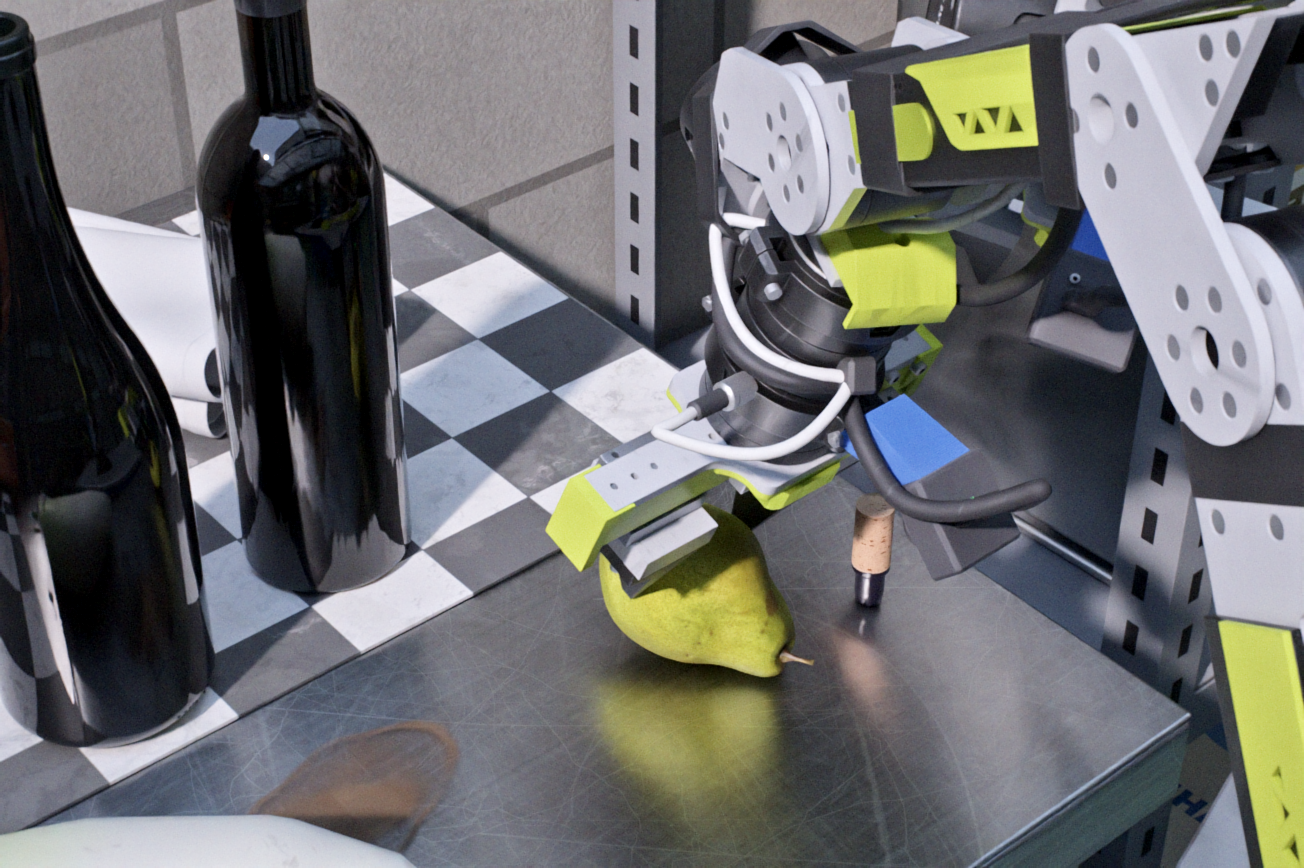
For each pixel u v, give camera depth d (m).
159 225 1.236
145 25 1.223
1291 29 0.489
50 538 0.838
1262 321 0.500
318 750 0.915
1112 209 0.546
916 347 0.911
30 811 0.885
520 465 1.063
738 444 0.843
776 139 0.745
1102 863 1.374
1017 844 0.882
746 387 0.813
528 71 1.421
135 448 0.838
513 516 1.032
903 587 0.996
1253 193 1.090
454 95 1.390
